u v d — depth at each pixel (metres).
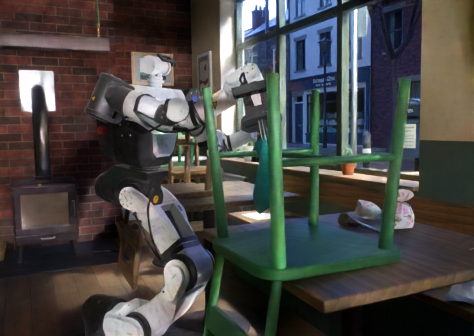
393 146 1.094
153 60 1.634
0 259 3.694
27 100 3.986
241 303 2.747
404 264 1.093
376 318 1.966
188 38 4.951
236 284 3.077
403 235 1.375
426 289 0.990
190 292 1.701
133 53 4.683
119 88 1.494
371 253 1.086
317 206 1.401
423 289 0.986
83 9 4.140
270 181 0.959
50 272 3.403
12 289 3.055
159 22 4.801
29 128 4.020
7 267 3.528
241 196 2.187
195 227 3.209
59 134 4.131
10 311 2.686
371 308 1.993
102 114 1.490
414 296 1.715
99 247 4.073
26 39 3.815
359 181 2.528
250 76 1.391
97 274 3.338
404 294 0.963
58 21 4.057
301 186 3.093
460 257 1.142
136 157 1.653
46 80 4.039
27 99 3.985
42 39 3.867
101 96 1.490
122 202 1.727
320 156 1.088
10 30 3.899
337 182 2.771
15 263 3.630
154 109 1.453
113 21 4.261
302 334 2.327
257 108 1.323
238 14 4.260
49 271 3.411
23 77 3.958
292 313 2.588
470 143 1.931
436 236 1.356
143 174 1.691
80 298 2.872
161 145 1.682
